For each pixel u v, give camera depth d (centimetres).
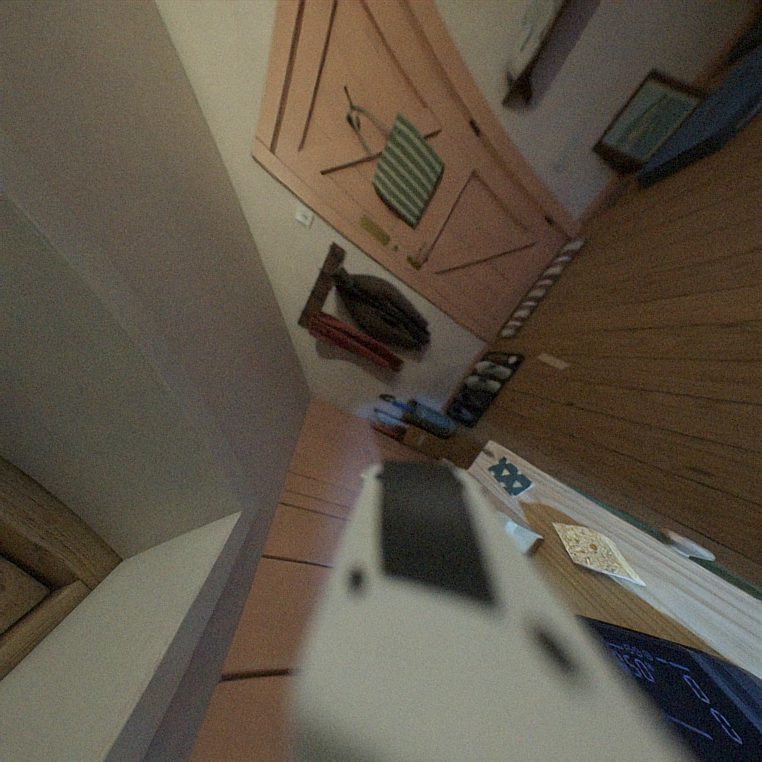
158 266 36.9
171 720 24.8
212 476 34.7
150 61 67.6
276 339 95.1
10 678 27.5
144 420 30.3
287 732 29.5
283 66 100.8
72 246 25.5
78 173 31.1
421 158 115.6
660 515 74.9
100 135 37.6
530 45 109.2
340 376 146.3
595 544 34.0
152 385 29.1
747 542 66.5
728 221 97.9
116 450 30.9
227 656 31.1
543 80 122.2
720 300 87.4
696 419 77.8
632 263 113.1
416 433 149.6
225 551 32.1
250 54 99.9
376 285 119.4
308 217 115.2
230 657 31.2
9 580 29.4
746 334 80.2
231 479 36.6
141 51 64.7
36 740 22.5
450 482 6.3
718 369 79.8
